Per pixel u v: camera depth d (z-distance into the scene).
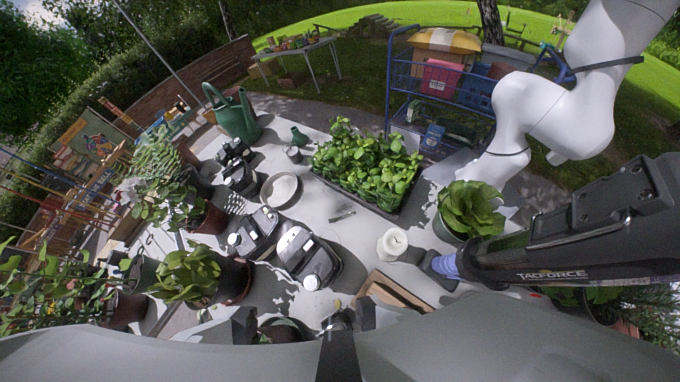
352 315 0.268
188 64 3.109
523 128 0.236
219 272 0.238
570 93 0.148
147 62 2.465
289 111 2.107
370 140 0.309
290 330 0.250
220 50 3.513
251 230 0.284
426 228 0.331
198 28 3.029
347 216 0.379
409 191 0.335
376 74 2.345
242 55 4.084
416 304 0.247
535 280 0.077
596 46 0.083
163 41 2.503
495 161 0.326
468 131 1.117
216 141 0.722
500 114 0.266
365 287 0.278
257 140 0.626
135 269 0.291
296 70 3.240
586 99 0.123
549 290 0.130
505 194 0.454
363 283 0.296
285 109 2.170
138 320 0.276
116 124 2.313
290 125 0.641
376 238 0.340
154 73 2.710
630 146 0.844
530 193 0.933
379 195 0.285
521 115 0.223
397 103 1.773
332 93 2.177
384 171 0.286
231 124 0.514
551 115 0.177
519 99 0.213
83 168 1.246
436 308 0.248
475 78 0.553
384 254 0.278
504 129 0.270
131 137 2.719
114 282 0.222
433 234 0.322
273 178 0.475
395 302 0.226
